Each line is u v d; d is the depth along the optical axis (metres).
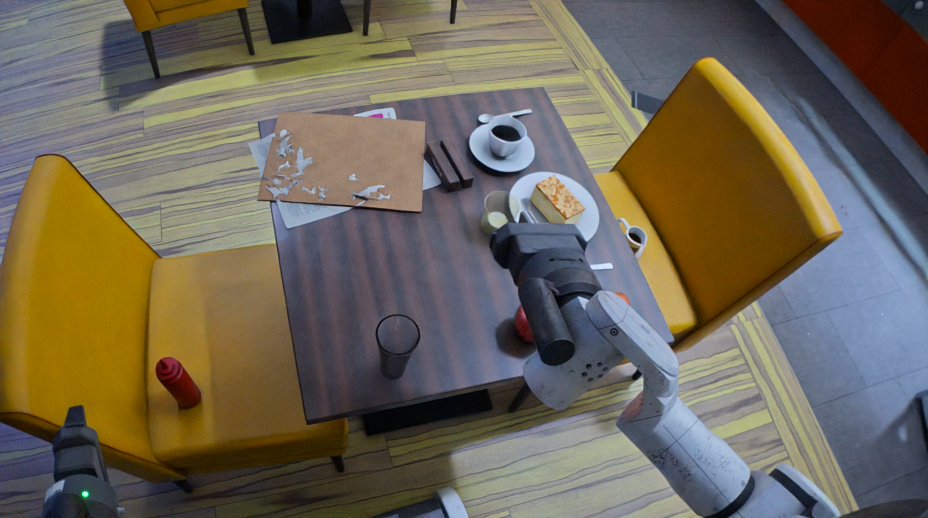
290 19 2.523
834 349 1.782
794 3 2.576
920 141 2.128
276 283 1.327
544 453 1.618
